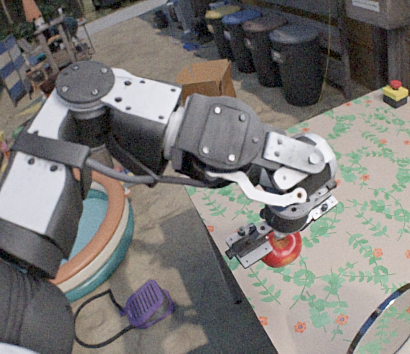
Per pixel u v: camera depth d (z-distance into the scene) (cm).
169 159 31.9
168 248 180.2
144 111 28.3
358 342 37.0
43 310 20.1
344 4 226.3
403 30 151.9
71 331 21.4
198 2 587.6
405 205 70.5
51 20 429.0
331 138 97.1
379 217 70.6
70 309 22.6
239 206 86.0
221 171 29.3
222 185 36.1
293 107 256.3
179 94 30.5
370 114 101.3
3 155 302.4
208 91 228.7
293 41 215.5
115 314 154.1
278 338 56.6
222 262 124.4
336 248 68.2
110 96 28.5
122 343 140.4
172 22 610.5
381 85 219.3
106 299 162.5
